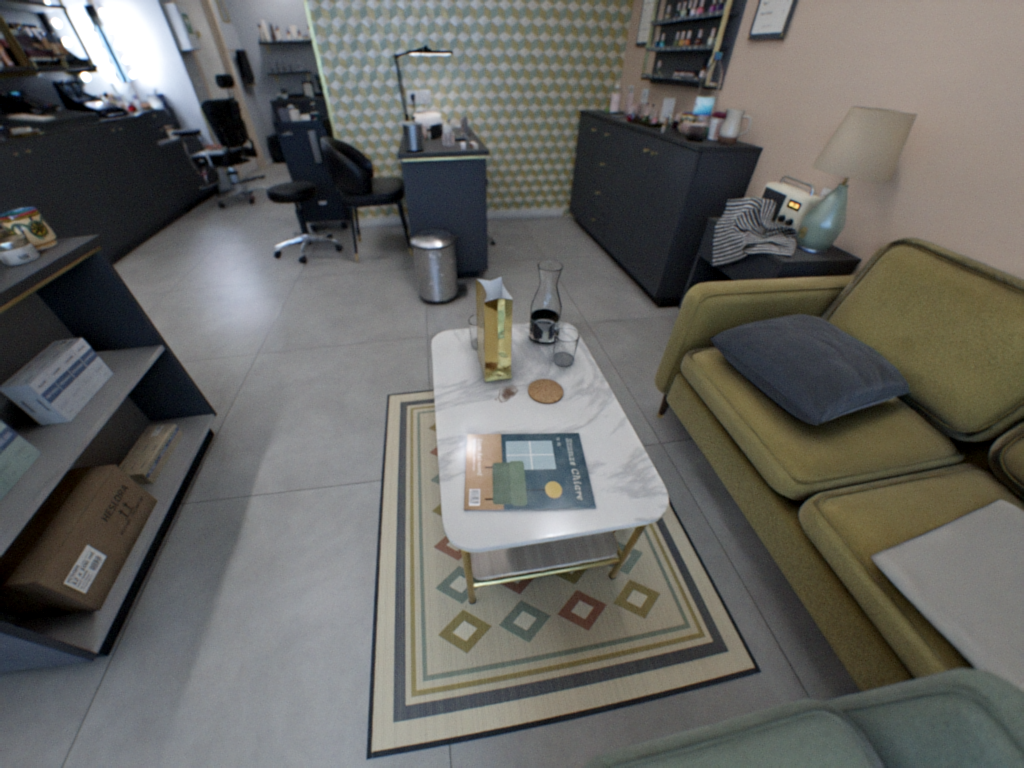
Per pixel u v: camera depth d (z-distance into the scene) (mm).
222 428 1509
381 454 1415
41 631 862
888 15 1092
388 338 1979
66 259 868
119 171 2865
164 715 827
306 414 1569
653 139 1937
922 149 1070
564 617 998
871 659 711
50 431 908
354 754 789
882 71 1137
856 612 742
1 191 1997
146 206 3143
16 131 2229
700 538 1163
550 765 777
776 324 1007
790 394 904
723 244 1500
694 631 965
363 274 2556
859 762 473
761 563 1099
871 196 1235
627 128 2176
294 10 4666
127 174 2947
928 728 446
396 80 2571
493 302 910
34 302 1003
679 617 992
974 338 825
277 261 2754
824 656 914
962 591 610
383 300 2281
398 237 3072
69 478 966
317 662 919
